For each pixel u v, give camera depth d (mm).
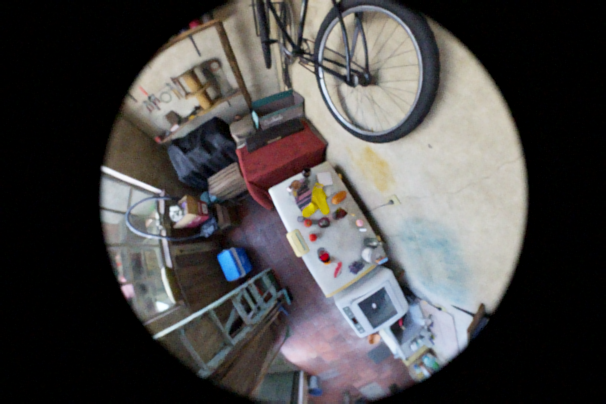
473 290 218
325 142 1126
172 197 888
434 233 458
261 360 647
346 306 707
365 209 1108
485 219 190
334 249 864
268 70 1044
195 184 1173
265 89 1287
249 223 1747
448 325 331
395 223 766
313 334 1214
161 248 641
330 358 1019
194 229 1158
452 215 336
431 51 93
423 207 489
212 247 1370
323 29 221
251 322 729
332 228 914
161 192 838
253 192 1109
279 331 1204
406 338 587
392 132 391
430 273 533
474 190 219
